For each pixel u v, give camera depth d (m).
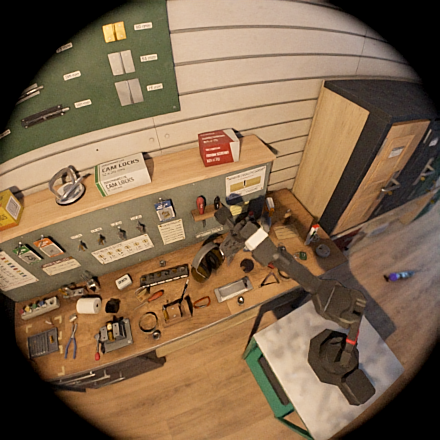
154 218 0.874
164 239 0.996
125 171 0.714
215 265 0.982
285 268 0.530
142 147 0.828
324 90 0.935
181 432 1.203
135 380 1.402
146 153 0.855
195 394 1.358
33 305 0.844
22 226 0.647
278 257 0.541
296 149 1.180
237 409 1.300
